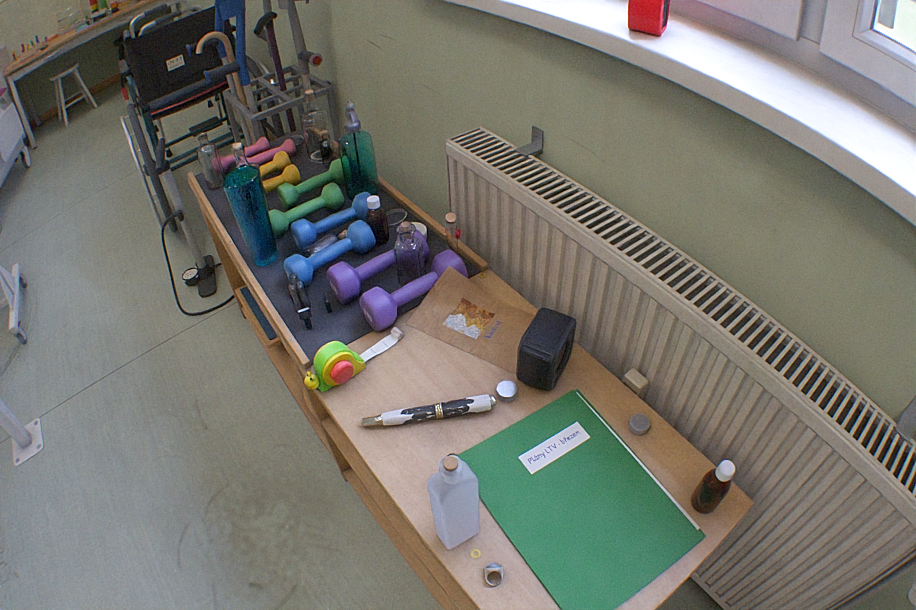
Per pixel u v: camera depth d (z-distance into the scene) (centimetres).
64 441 145.7
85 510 129.3
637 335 84.9
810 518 65.5
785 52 66.7
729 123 64.8
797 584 71.8
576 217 88.6
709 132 68.4
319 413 116.3
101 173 270.4
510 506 74.4
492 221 104.3
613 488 75.1
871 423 56.2
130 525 127.4
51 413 153.4
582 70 82.5
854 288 58.4
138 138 174.0
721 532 68.9
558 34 76.4
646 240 82.1
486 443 81.6
